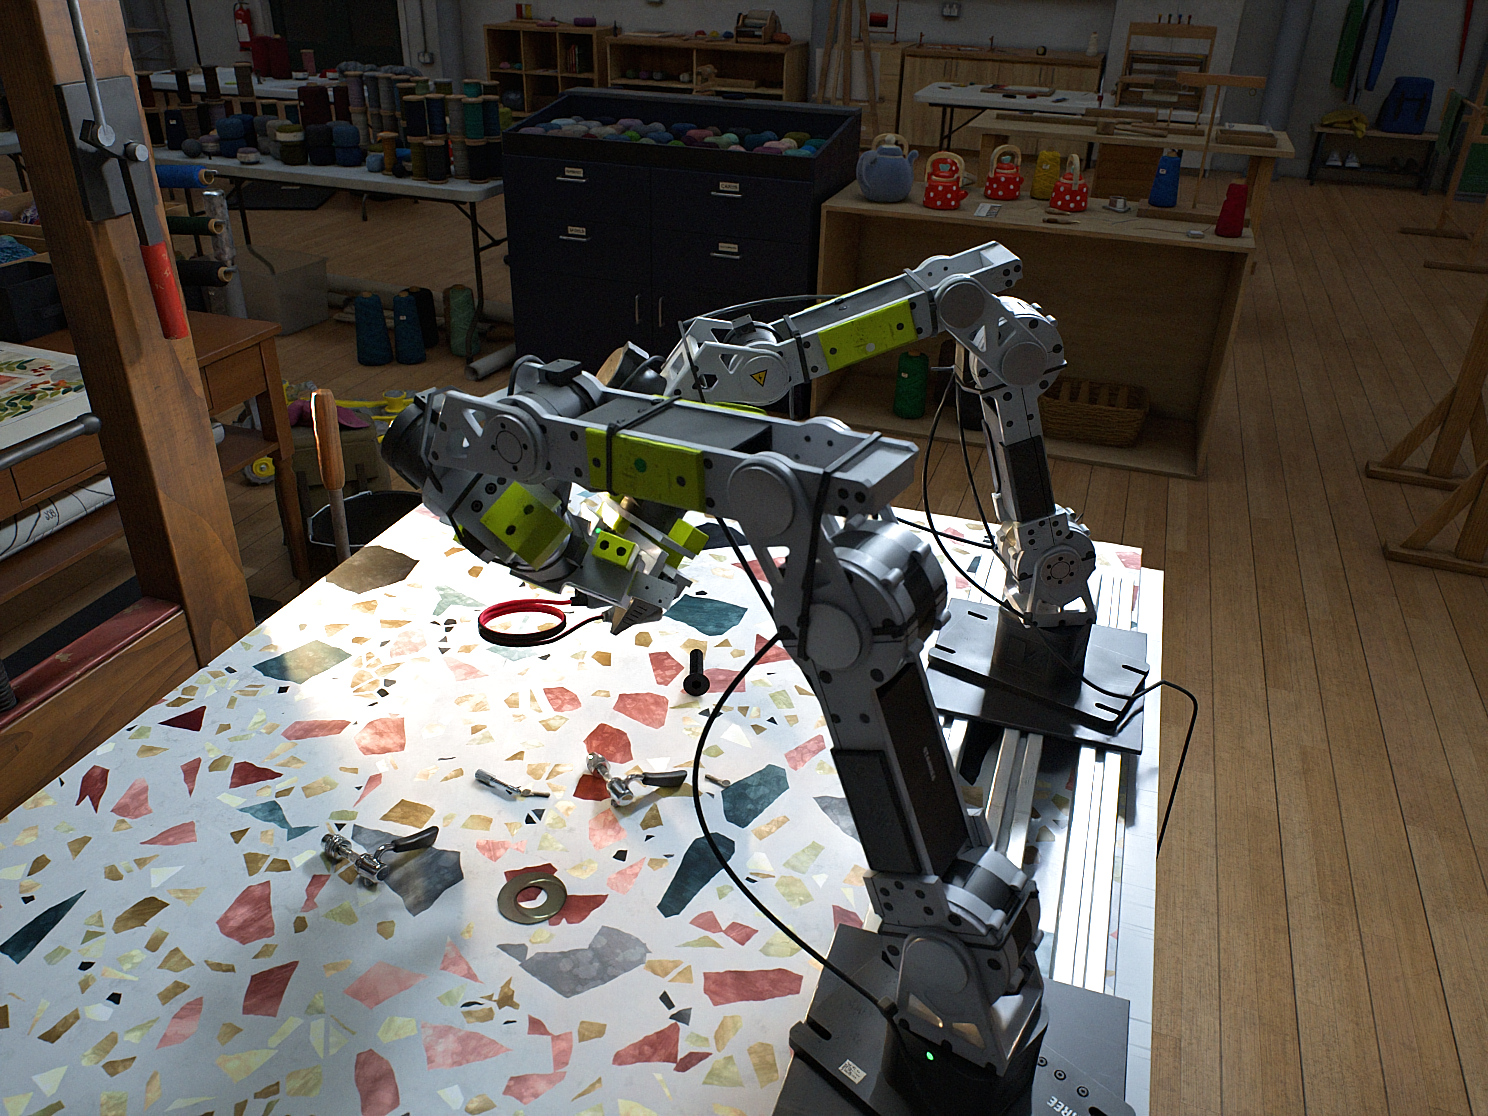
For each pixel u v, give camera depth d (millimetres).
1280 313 5660
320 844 1038
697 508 650
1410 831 2367
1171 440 4140
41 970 905
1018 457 1065
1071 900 946
